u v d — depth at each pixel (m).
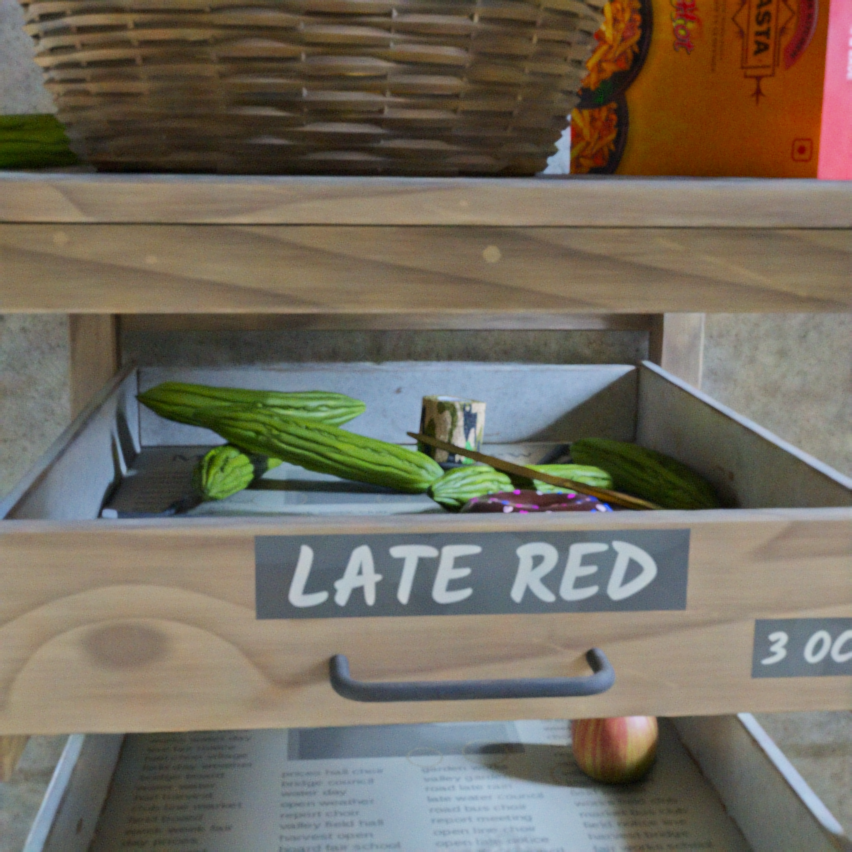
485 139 0.678
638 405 1.119
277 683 0.579
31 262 0.541
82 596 0.562
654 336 1.124
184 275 0.549
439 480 0.798
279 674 0.578
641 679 0.595
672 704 0.600
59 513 0.739
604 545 0.579
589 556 0.580
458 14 0.644
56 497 0.731
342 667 0.564
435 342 1.148
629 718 0.905
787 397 1.191
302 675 0.579
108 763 0.910
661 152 0.920
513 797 0.900
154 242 0.544
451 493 0.799
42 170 0.810
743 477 0.850
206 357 1.132
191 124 0.644
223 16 0.618
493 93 0.675
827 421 1.200
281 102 0.639
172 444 1.089
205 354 1.131
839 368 1.190
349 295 0.557
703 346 1.173
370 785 0.915
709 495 0.854
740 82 0.868
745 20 0.859
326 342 1.139
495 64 0.668
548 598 0.582
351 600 0.573
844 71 0.839
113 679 0.571
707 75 0.885
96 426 0.870
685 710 0.601
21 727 0.572
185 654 0.572
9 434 1.129
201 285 0.550
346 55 0.634
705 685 0.599
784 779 0.782
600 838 0.847
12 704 0.569
